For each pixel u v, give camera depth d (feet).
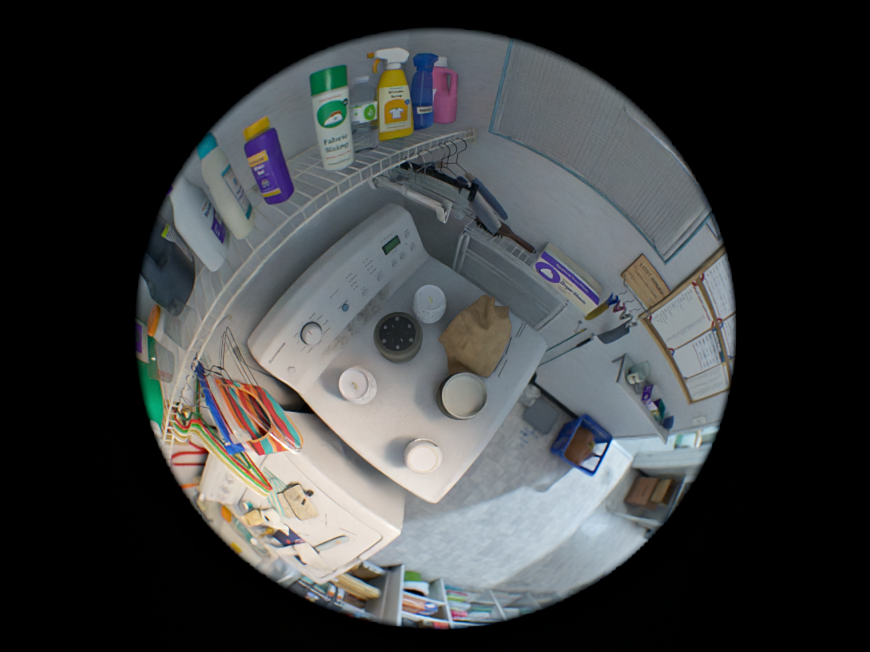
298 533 1.388
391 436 2.019
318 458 2.140
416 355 2.326
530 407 5.136
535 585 2.505
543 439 4.852
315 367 2.132
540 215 1.992
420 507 4.086
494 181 2.007
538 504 4.137
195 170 0.376
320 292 1.912
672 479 2.221
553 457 4.666
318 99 0.494
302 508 1.519
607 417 3.782
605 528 3.355
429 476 1.896
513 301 3.461
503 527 3.878
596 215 1.498
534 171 1.604
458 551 3.535
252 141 0.431
